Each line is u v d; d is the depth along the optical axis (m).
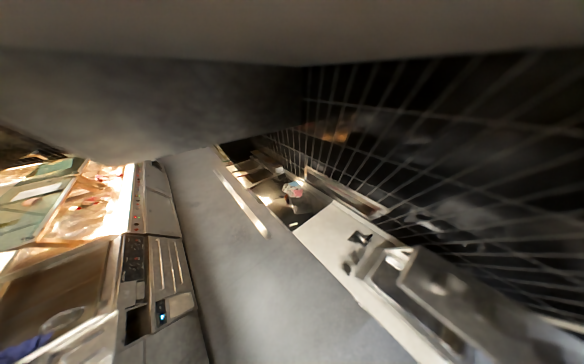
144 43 0.239
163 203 2.188
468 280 0.590
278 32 0.185
